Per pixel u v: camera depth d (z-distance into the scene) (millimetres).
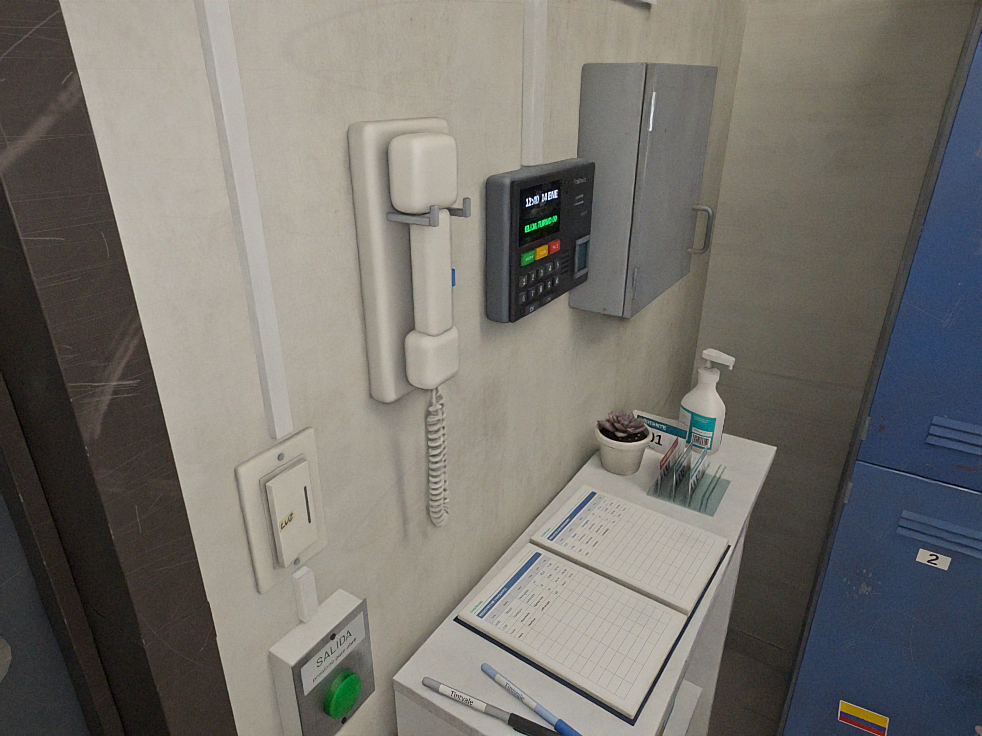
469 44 557
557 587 742
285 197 427
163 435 377
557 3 666
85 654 445
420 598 699
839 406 1449
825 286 1379
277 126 410
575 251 737
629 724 597
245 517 454
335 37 434
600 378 1037
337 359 504
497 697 622
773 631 1749
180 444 401
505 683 626
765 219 1397
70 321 320
